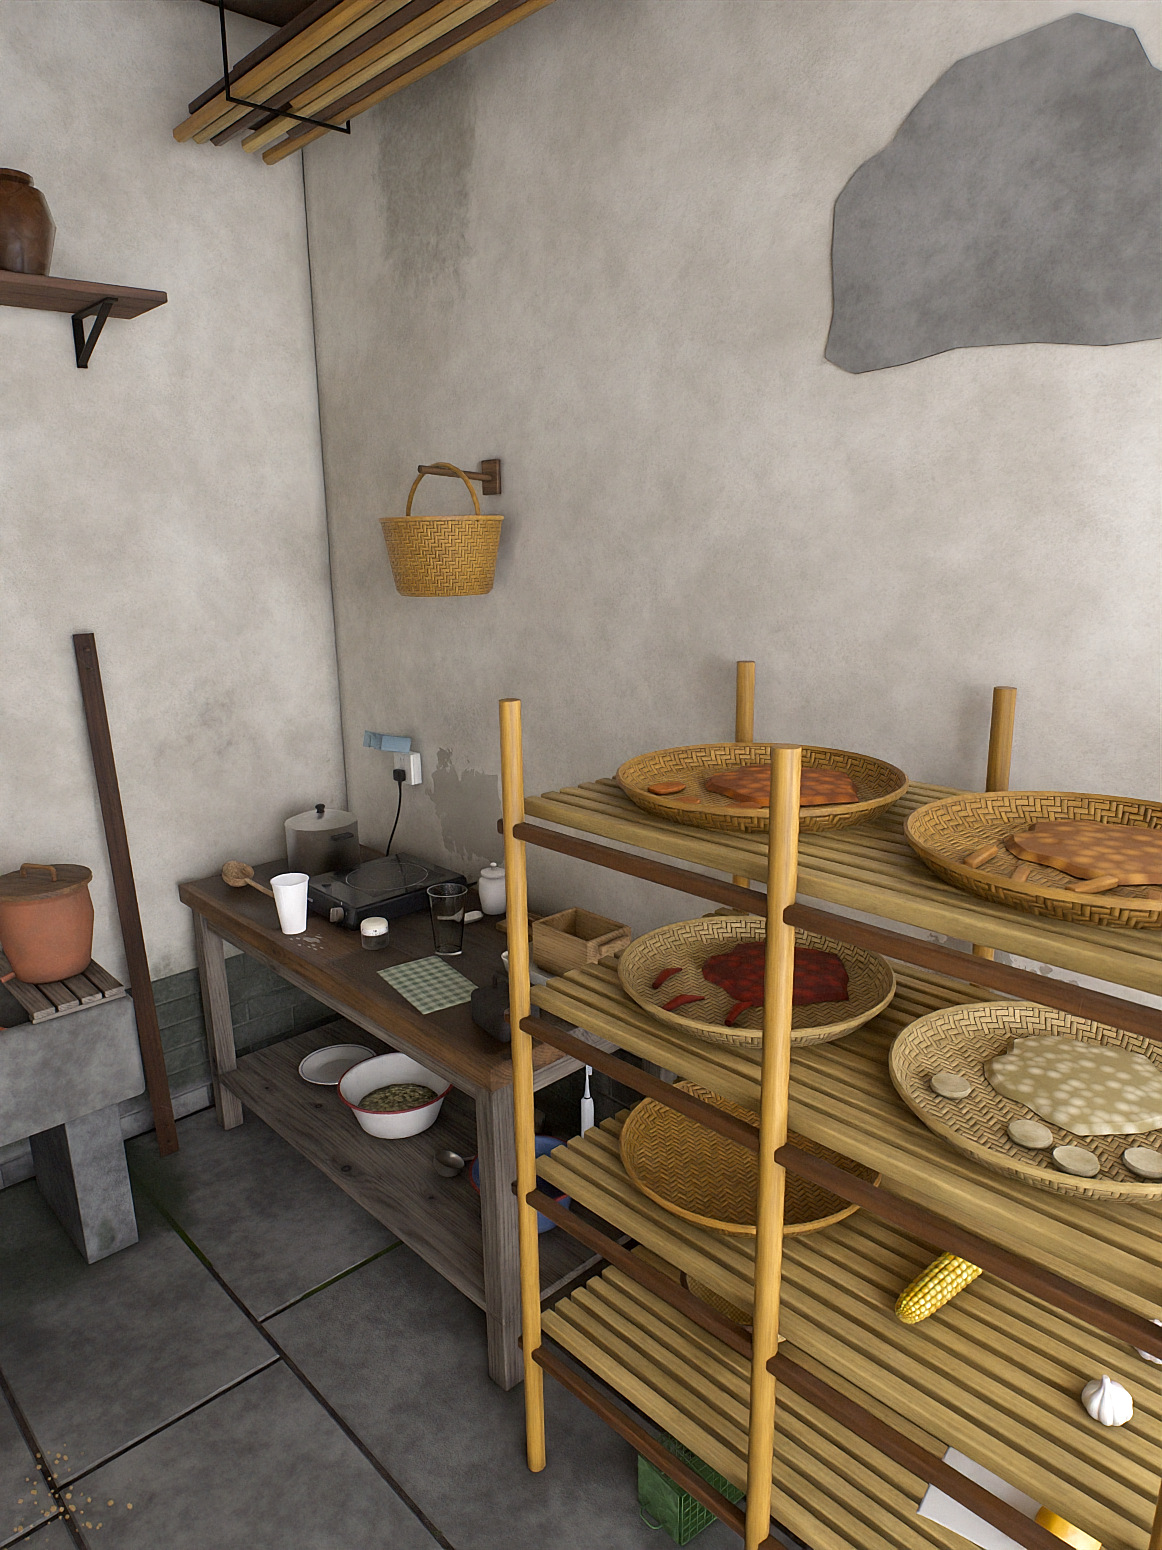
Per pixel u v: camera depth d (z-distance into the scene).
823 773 1.604
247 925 2.443
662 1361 1.675
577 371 2.125
